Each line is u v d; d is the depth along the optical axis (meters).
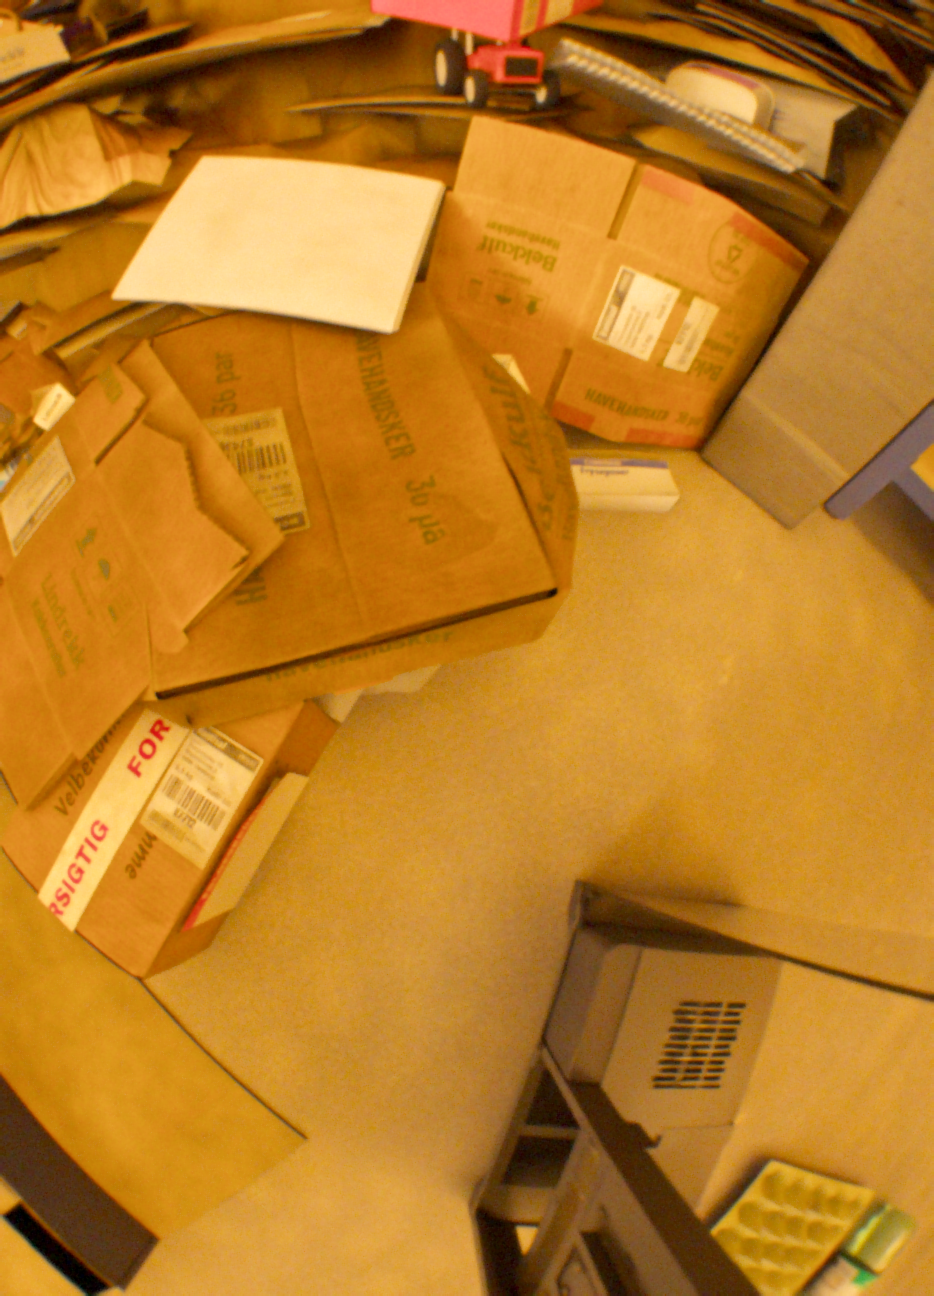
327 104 0.453
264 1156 0.328
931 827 0.494
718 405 0.627
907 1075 0.350
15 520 0.349
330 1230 0.295
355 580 0.333
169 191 0.502
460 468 0.388
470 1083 0.385
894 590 0.639
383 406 0.419
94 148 0.346
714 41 0.370
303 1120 0.356
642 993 0.324
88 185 0.373
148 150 0.410
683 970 0.331
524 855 0.481
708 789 0.513
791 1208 0.267
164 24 0.351
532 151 0.374
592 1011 0.320
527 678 0.552
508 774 0.512
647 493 0.609
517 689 0.546
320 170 0.412
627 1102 0.285
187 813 0.337
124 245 0.520
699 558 0.626
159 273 0.380
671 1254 0.101
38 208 0.367
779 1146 0.333
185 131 0.464
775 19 0.320
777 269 0.440
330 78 0.463
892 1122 0.320
